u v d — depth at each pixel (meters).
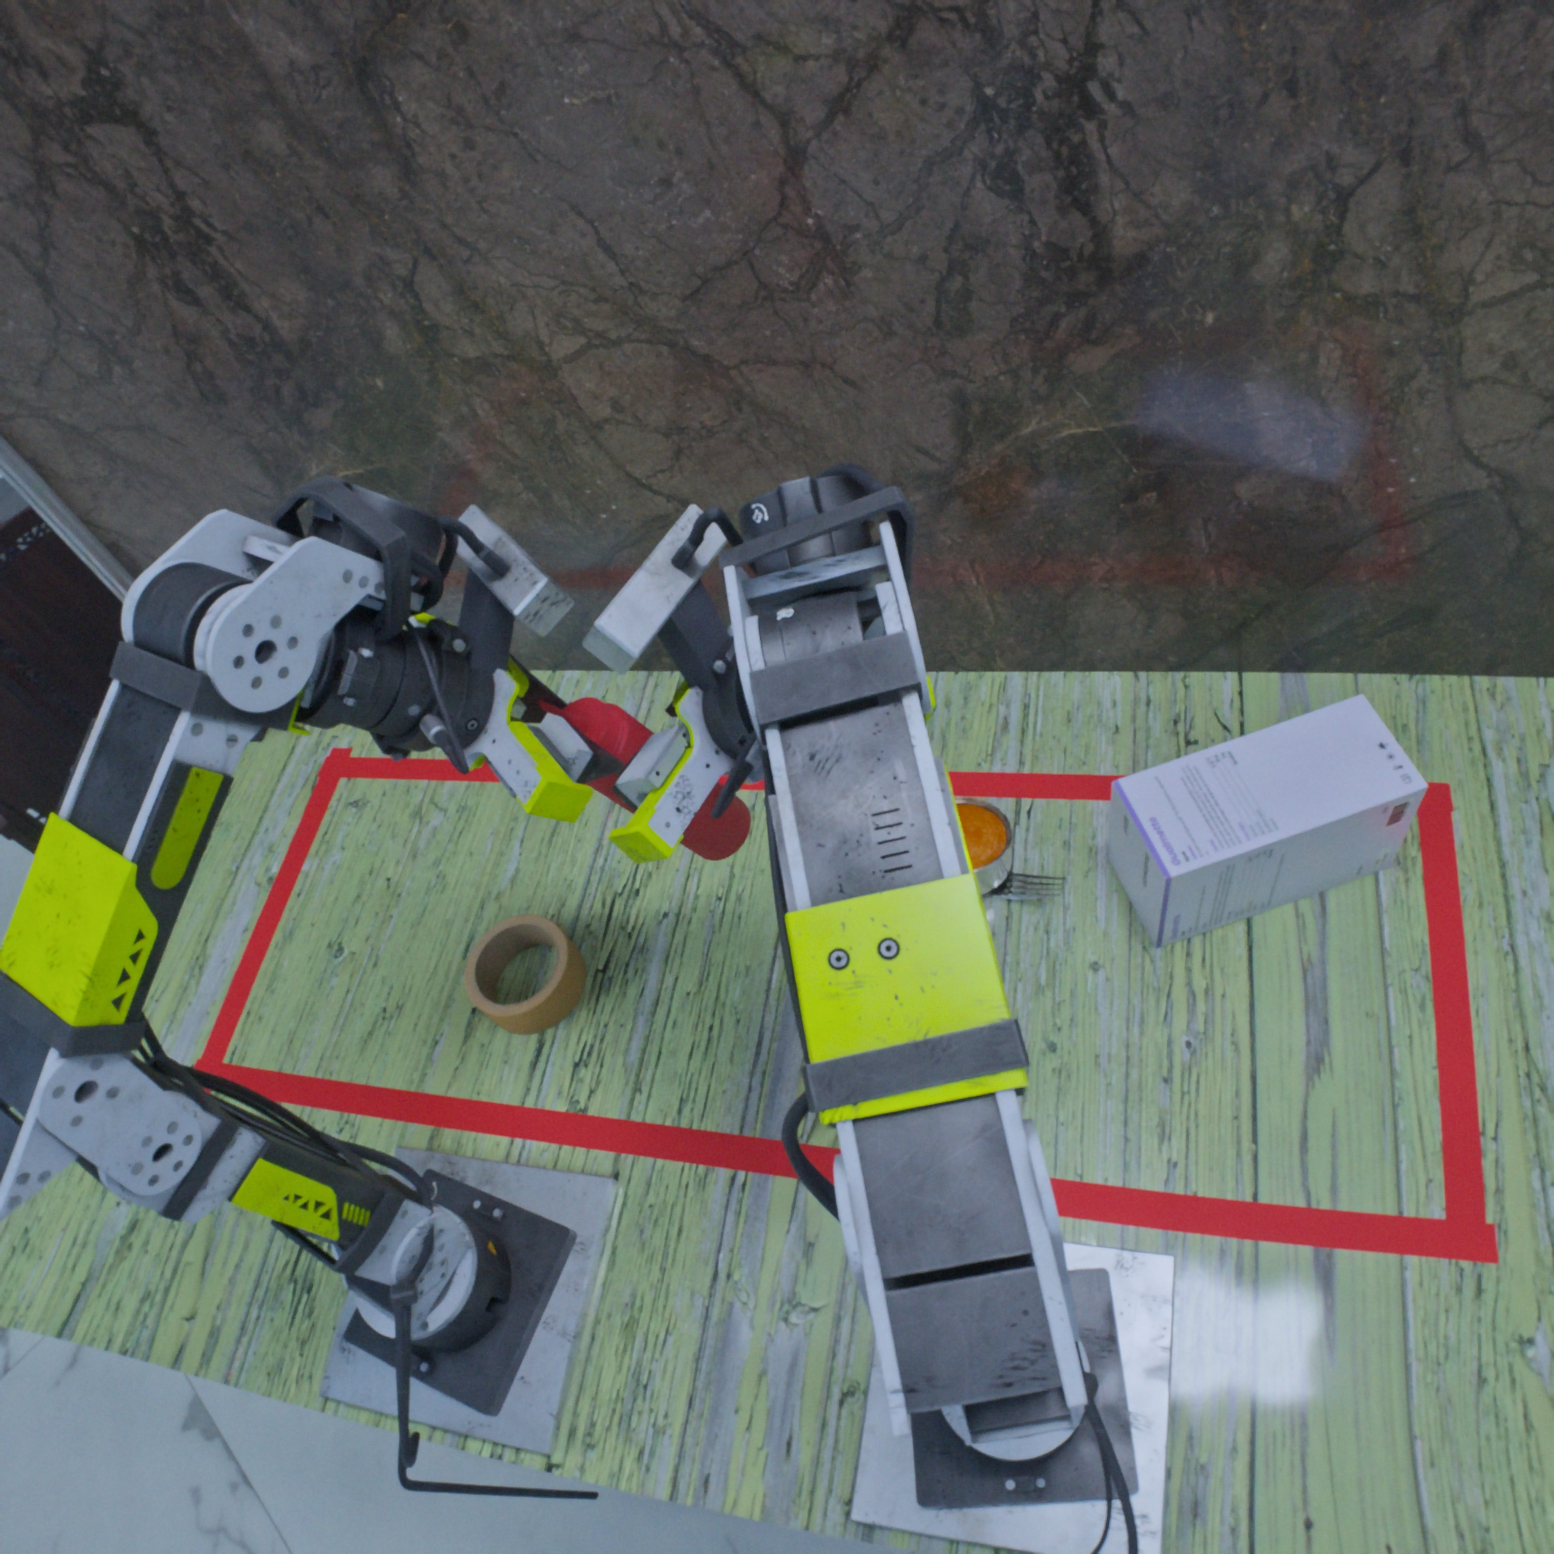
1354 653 0.966
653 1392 0.804
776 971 0.959
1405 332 0.700
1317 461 0.803
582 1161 0.908
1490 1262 0.726
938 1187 0.364
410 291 0.815
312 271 0.812
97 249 0.820
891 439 0.858
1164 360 0.757
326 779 1.196
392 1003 1.028
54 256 0.833
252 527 0.535
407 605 0.551
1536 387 0.713
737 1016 0.945
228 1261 0.928
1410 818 0.824
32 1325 0.934
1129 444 0.823
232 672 0.476
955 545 0.941
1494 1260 0.726
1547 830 0.873
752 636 0.437
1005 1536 0.695
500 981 1.015
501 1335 0.819
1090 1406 0.616
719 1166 0.881
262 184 0.751
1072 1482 0.691
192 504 1.071
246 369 0.907
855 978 0.389
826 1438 0.764
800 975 0.393
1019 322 0.753
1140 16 0.573
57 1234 0.976
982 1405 0.650
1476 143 0.597
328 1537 1.451
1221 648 0.992
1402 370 0.724
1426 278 0.666
